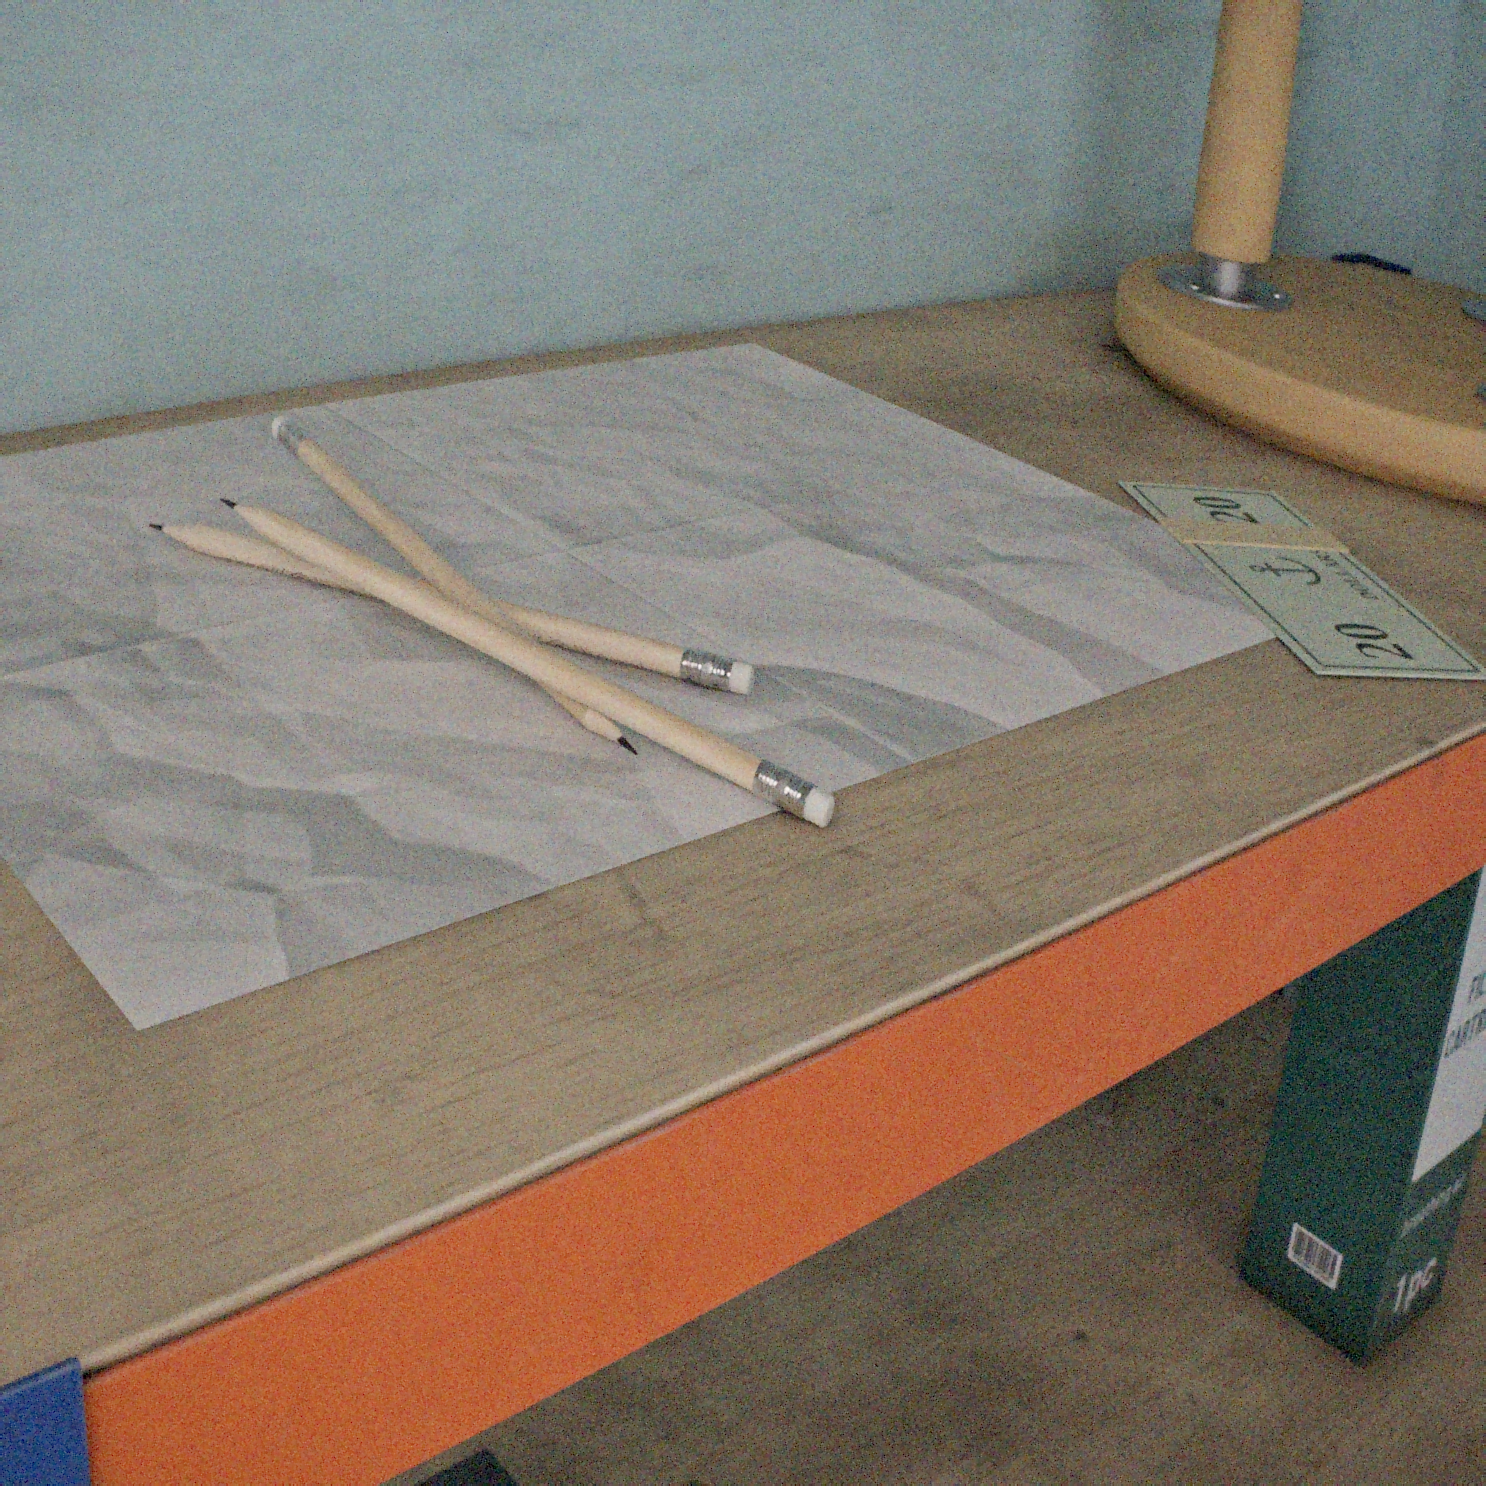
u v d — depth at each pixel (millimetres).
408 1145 331
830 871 431
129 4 617
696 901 413
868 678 524
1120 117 981
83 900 385
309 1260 303
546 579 560
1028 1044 422
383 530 539
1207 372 788
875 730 496
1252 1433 939
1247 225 858
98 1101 330
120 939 374
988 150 921
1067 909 428
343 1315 307
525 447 662
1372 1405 963
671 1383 933
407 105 701
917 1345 975
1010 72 915
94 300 641
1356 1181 973
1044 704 522
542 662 473
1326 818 489
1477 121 1188
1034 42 921
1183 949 457
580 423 692
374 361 726
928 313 898
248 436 643
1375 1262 971
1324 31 1086
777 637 542
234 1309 294
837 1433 915
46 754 436
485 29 714
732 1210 368
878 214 884
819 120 842
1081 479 702
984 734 501
